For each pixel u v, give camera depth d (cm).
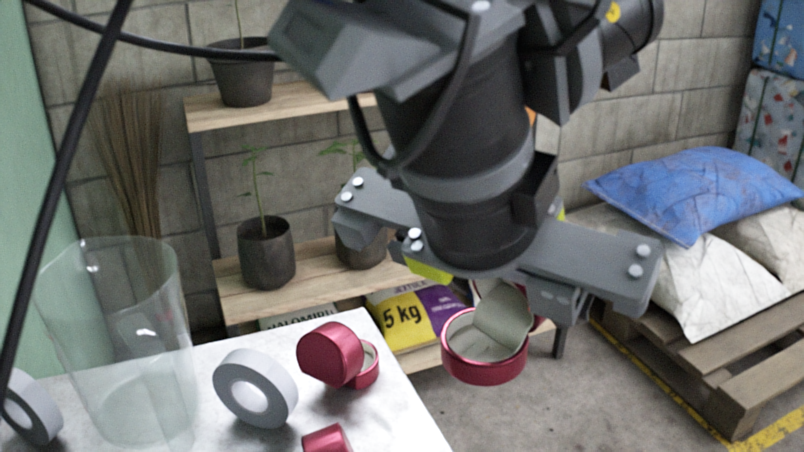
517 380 154.7
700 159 178.9
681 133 220.7
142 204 139.8
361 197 30.3
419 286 157.2
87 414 46.5
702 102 218.3
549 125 192.7
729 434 128.4
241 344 55.9
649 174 175.9
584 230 25.2
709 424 134.5
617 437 134.1
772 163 208.7
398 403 48.7
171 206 154.9
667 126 215.6
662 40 196.5
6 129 98.1
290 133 159.3
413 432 45.7
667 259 157.8
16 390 39.7
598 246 24.5
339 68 15.5
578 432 136.6
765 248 168.5
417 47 16.4
